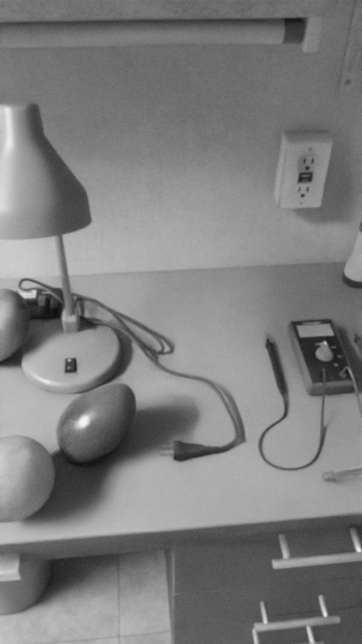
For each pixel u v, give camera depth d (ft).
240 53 2.590
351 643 3.784
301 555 2.700
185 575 2.728
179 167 2.960
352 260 3.239
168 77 2.634
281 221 3.260
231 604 3.057
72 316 2.835
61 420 2.334
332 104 2.802
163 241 3.278
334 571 2.879
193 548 2.530
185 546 2.508
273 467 2.433
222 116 2.790
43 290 3.152
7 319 2.658
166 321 3.081
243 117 2.804
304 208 3.214
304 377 2.723
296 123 2.853
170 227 3.216
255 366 2.854
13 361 2.852
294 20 2.100
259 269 3.424
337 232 3.356
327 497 2.334
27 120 1.781
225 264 3.440
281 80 2.694
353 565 2.850
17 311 2.695
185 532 2.247
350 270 3.260
